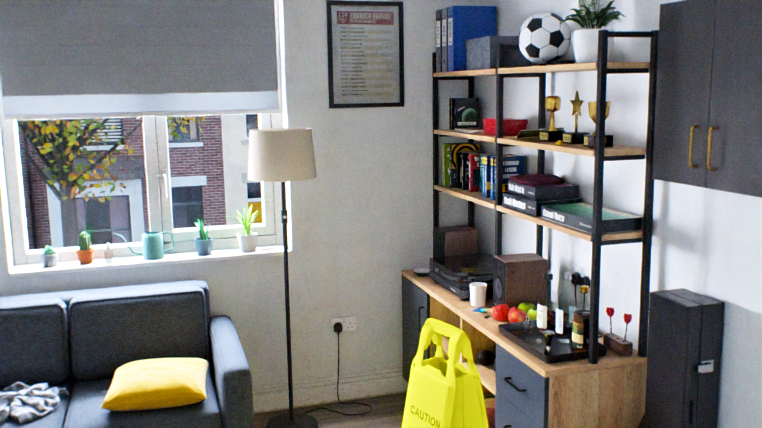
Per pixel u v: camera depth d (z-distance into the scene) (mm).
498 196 3431
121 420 3067
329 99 3983
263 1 3880
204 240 3908
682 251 2641
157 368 3253
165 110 3813
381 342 4295
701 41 2360
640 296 2803
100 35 3674
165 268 3874
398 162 4162
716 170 2332
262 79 3933
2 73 3570
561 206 3051
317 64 3948
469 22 3821
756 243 2312
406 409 2667
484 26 3848
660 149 2583
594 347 2752
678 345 2426
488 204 3516
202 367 3369
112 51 3699
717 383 2456
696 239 2568
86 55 3667
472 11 3817
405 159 4172
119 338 3493
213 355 3501
